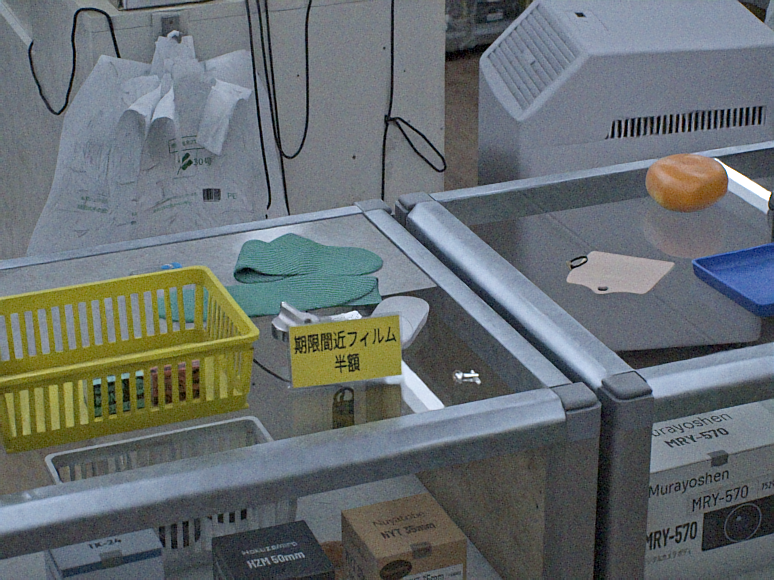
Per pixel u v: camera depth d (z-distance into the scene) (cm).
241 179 328.8
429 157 352.2
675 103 381.4
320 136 342.2
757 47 379.2
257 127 332.8
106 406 185.5
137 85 320.4
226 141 325.6
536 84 386.1
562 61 383.1
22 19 389.8
